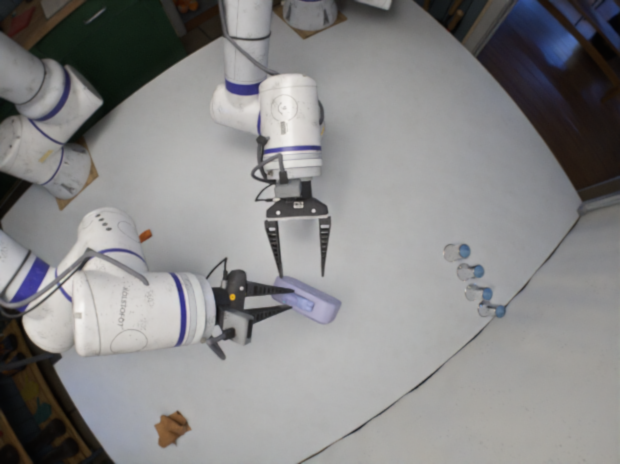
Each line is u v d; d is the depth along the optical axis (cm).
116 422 66.3
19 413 110.0
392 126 79.2
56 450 105.6
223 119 55.5
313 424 67.2
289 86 39.7
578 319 43.9
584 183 154.2
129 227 37.2
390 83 81.5
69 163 68.9
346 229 74.8
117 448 64.8
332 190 76.4
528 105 162.7
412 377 68.9
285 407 68.0
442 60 83.3
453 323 71.0
